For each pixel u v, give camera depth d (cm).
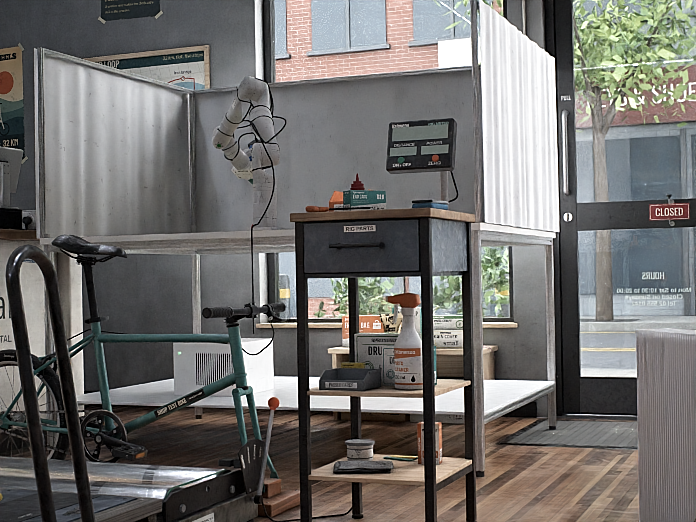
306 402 311.1
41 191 482.4
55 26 686.7
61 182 497.9
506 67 444.4
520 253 580.3
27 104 694.2
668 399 310.8
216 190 598.6
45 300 482.2
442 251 310.8
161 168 575.3
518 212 457.5
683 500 304.3
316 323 624.2
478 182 411.3
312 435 527.7
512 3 582.0
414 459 330.2
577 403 576.8
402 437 515.7
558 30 580.7
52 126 494.0
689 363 301.4
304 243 310.8
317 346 622.1
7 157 526.7
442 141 331.1
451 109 551.4
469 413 332.6
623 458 445.3
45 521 143.5
